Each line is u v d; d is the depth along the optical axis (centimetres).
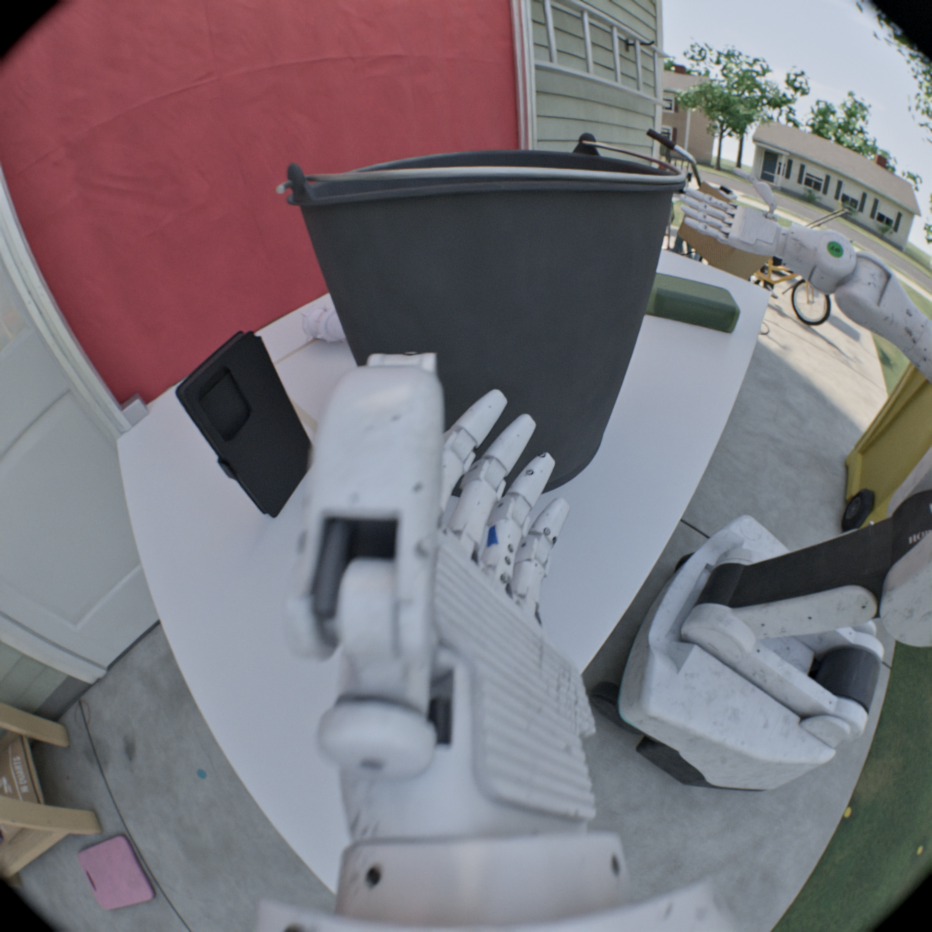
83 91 15.5
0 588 50.1
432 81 55.9
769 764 42.2
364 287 20.2
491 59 59.5
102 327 41.0
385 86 50.8
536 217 15.0
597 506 33.9
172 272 46.5
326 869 15.5
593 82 105.6
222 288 54.8
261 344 29.1
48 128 15.1
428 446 5.2
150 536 35.1
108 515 78.1
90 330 39.5
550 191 14.0
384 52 44.8
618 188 13.7
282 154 48.0
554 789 5.5
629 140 160.8
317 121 47.9
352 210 16.1
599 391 26.7
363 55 43.1
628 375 46.2
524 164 31.9
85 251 32.4
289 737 22.3
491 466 16.3
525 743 6.0
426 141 66.1
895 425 87.0
